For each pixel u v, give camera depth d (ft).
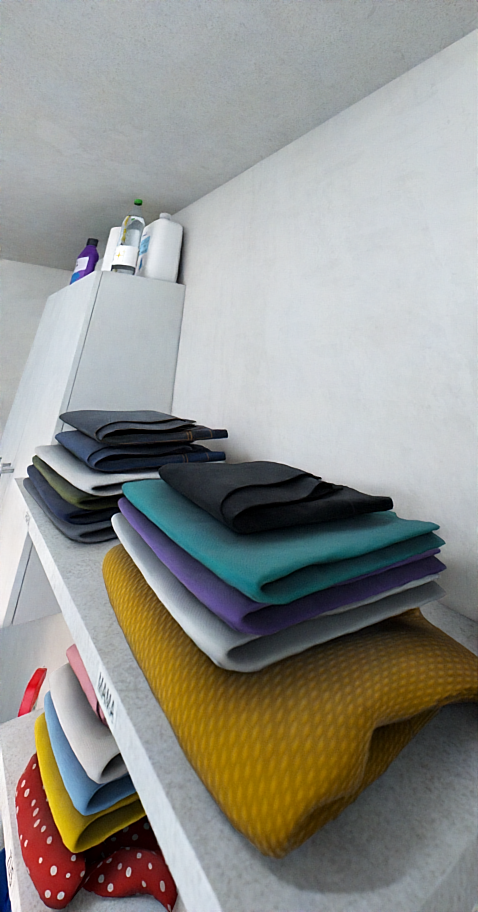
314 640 0.921
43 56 2.589
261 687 0.811
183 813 0.689
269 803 0.646
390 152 2.387
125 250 3.935
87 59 2.591
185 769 0.764
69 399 2.992
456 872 0.639
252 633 0.836
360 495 1.386
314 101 2.860
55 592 1.396
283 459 2.209
